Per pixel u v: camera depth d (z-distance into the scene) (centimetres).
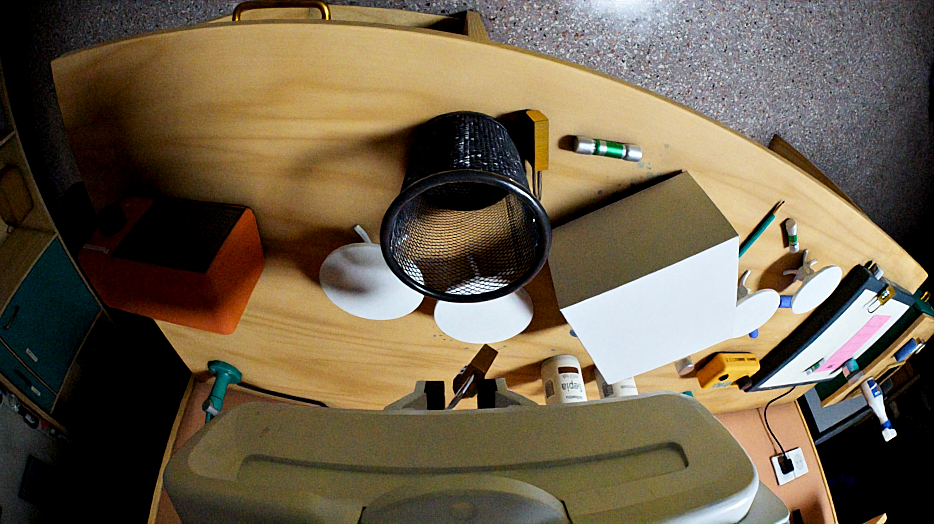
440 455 10.4
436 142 20.5
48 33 41.7
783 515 6.8
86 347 128.1
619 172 27.1
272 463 9.4
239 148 23.6
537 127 21.9
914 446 220.8
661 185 27.0
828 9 58.2
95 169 21.7
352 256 26.2
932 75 55.1
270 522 6.1
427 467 9.8
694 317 26.9
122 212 21.0
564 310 25.2
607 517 7.3
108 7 48.9
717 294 24.9
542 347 44.9
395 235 20.5
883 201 112.9
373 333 41.5
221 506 6.0
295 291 35.8
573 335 43.2
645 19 74.6
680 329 28.1
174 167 23.7
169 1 56.7
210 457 8.3
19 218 69.2
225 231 24.1
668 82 87.4
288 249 31.5
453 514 7.3
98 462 144.9
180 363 197.2
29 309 75.7
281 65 19.6
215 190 26.0
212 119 21.4
